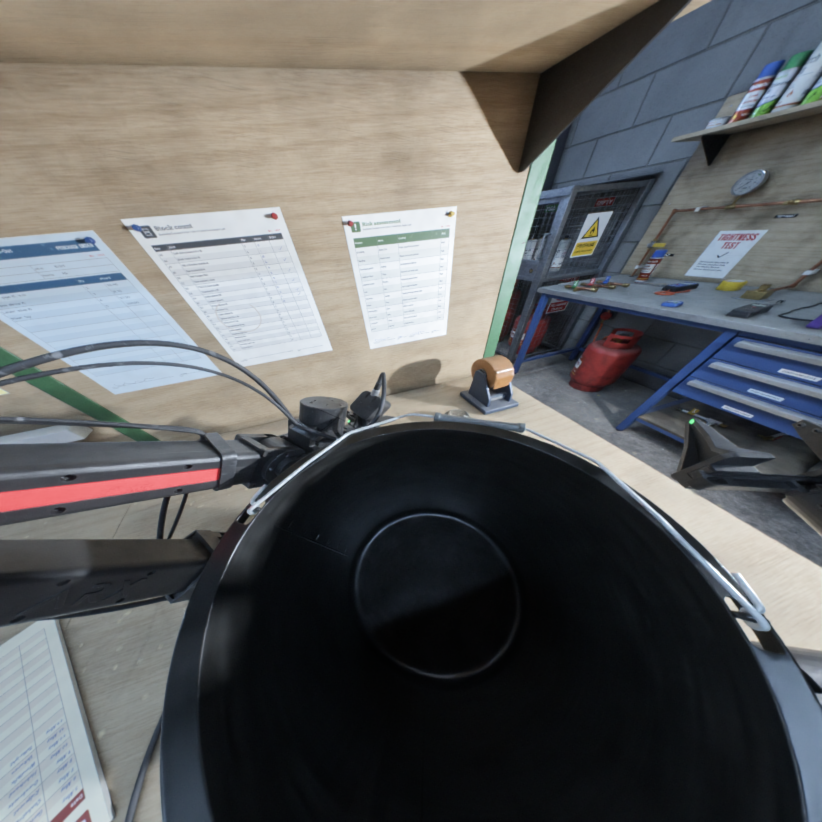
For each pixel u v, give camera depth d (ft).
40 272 1.122
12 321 1.220
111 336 1.392
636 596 0.585
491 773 0.507
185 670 0.427
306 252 1.369
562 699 0.613
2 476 0.422
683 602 0.495
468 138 1.214
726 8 3.617
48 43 0.709
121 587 0.674
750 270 4.283
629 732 0.464
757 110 3.554
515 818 0.419
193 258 1.244
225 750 0.378
